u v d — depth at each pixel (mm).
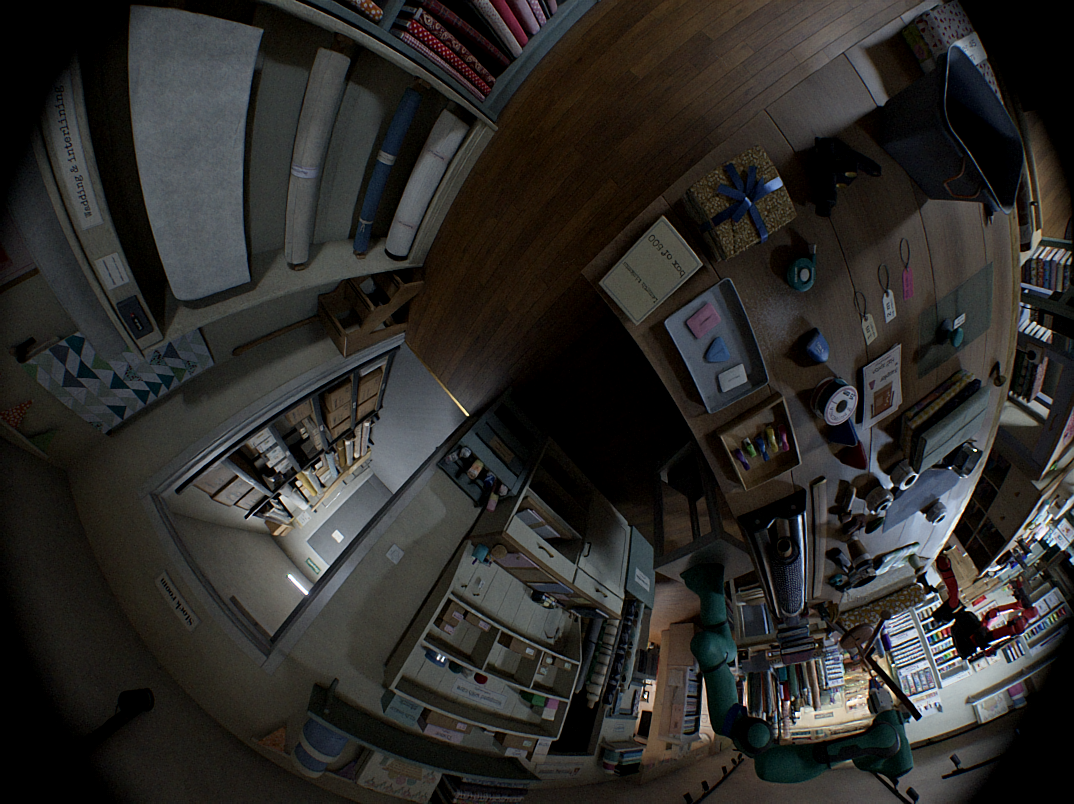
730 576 731
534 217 1027
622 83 522
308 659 471
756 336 280
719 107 429
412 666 721
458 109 710
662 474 1350
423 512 1295
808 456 310
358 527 3614
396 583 974
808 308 215
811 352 231
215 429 560
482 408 1881
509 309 1357
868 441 218
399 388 2247
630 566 1619
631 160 726
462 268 1322
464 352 1659
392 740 405
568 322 1265
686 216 246
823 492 312
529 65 545
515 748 591
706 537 714
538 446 1551
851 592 365
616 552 1567
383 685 617
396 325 1622
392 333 1632
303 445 2105
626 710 1620
